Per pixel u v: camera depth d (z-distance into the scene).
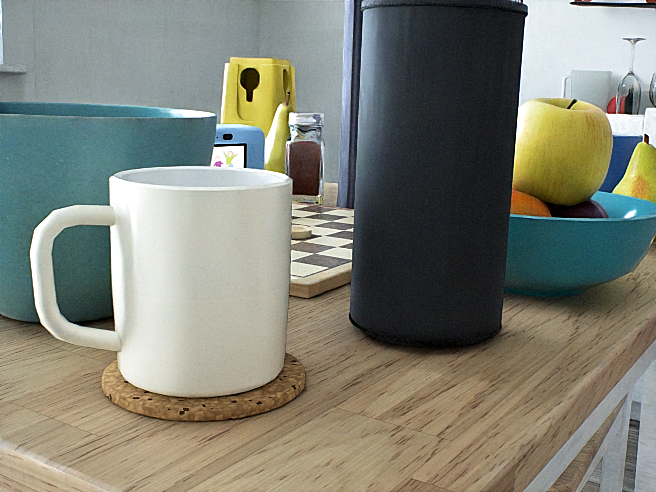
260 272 0.347
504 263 0.454
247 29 3.104
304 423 0.344
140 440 0.323
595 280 0.539
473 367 0.419
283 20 3.095
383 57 0.423
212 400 0.351
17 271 0.432
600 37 2.467
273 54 3.143
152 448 0.316
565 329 0.491
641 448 0.913
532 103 0.561
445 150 0.416
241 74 1.561
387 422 0.348
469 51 0.408
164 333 0.342
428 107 0.414
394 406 0.366
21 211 0.411
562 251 0.518
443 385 0.393
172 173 0.399
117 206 0.346
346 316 0.504
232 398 0.353
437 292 0.430
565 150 0.541
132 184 0.337
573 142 0.540
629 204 0.621
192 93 2.898
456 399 0.376
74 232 0.422
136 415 0.347
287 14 3.081
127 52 2.619
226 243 0.335
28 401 0.357
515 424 0.350
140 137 0.420
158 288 0.338
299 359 0.423
